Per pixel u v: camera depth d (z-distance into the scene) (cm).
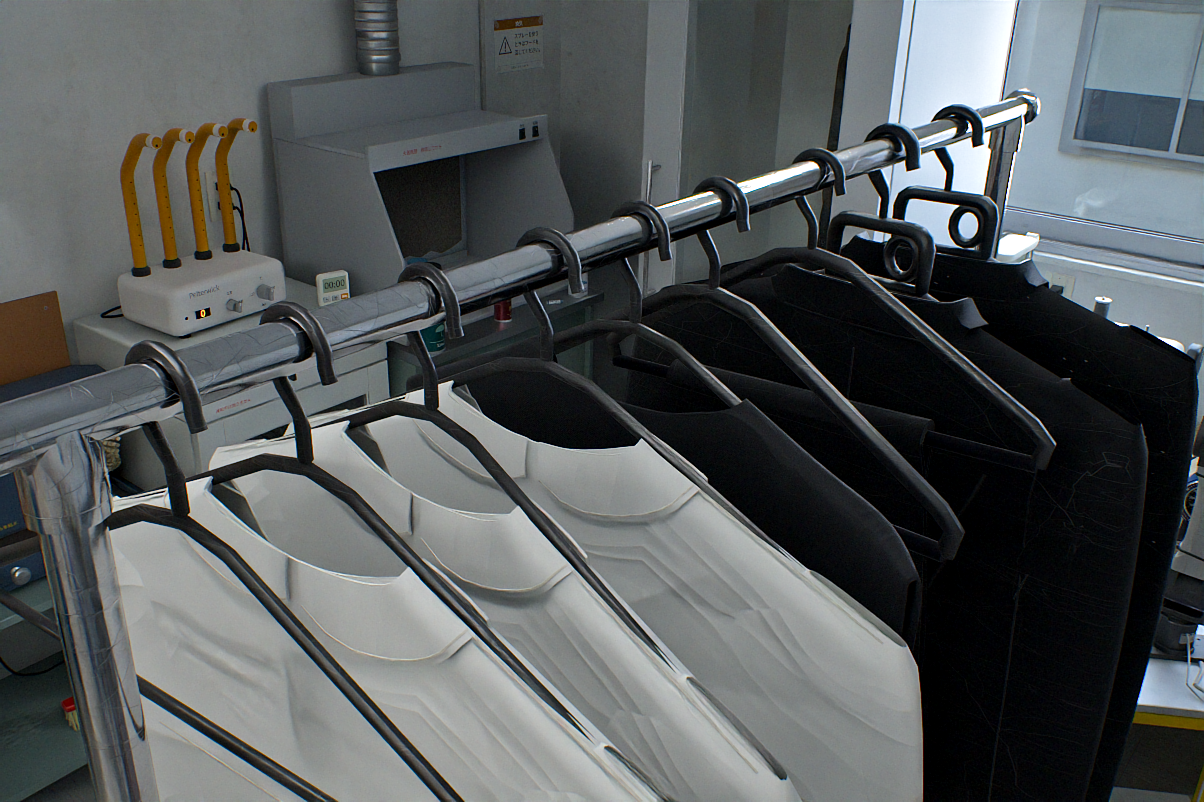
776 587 59.7
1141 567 107.3
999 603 97.8
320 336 48.9
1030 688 98.3
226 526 56.3
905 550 63.9
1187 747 268.0
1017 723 100.1
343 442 63.2
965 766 105.4
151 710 69.0
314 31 276.7
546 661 56.4
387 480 61.2
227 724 63.8
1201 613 181.5
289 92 261.1
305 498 68.6
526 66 339.5
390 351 263.1
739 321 109.0
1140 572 107.6
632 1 327.1
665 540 63.1
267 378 48.3
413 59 304.0
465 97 305.0
